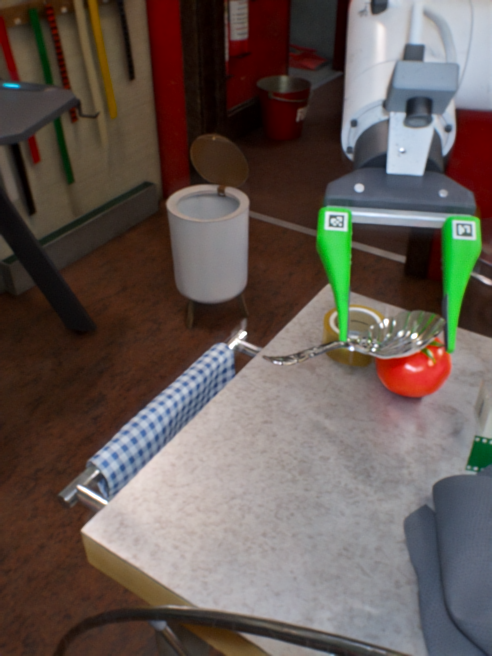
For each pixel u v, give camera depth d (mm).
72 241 2326
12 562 1381
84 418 1724
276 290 2207
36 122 1404
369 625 362
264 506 427
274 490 437
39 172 2168
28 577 1353
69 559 1386
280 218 2625
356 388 518
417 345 374
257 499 432
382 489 437
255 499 432
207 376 629
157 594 395
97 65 2226
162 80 2462
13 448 1640
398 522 416
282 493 435
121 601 1308
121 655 1222
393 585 381
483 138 1907
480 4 467
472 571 359
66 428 1695
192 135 2499
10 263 2186
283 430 482
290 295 2182
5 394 1801
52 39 1992
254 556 397
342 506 427
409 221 428
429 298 2162
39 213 2228
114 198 2514
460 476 416
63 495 512
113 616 379
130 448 555
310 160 3097
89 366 1894
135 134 2503
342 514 421
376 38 460
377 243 2458
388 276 2272
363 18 481
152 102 2524
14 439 1665
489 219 1916
